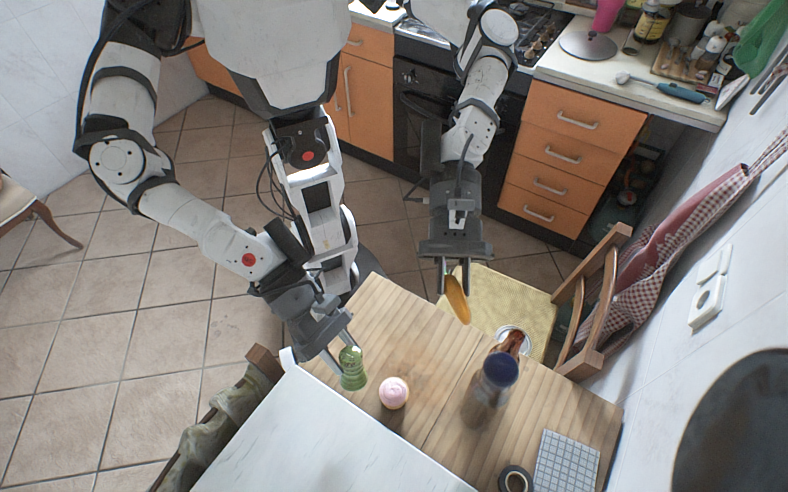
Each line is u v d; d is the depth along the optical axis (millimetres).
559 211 1829
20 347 1759
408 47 1681
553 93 1455
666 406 696
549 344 1747
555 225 1899
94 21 2149
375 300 1001
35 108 2096
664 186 1662
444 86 1687
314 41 765
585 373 858
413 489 733
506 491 739
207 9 673
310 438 785
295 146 997
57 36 2044
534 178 1781
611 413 837
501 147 1738
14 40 1914
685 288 880
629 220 1776
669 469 590
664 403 709
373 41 1757
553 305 1369
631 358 998
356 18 1711
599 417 832
